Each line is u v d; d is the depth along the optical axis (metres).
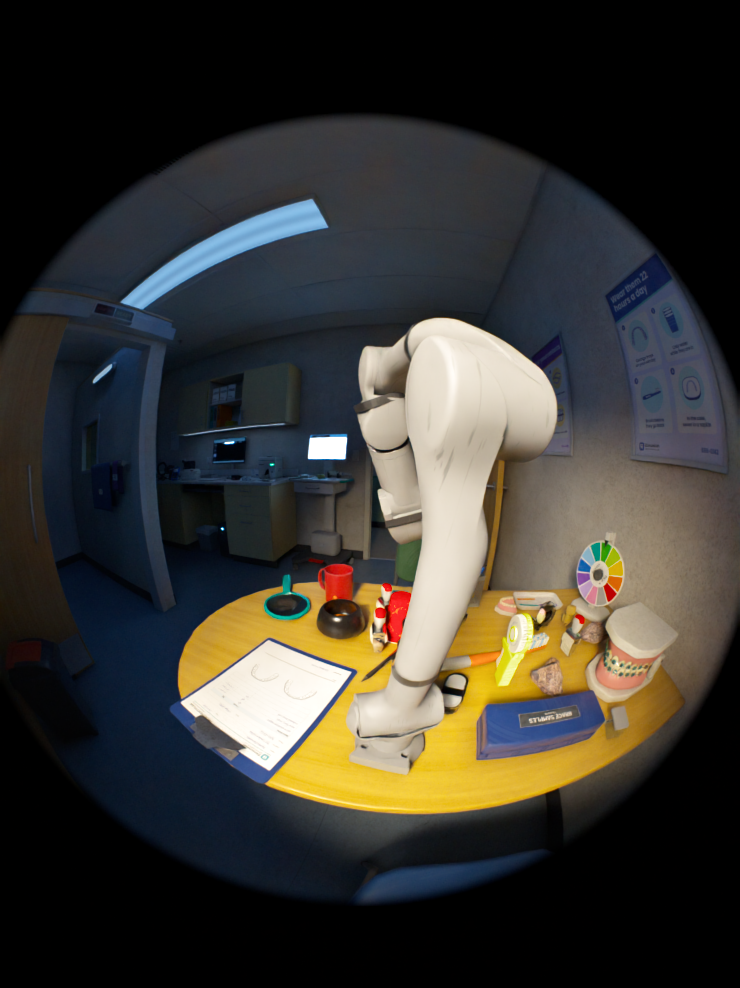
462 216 0.708
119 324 0.834
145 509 1.510
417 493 0.431
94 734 0.346
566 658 0.416
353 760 0.260
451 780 0.209
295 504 3.135
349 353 2.704
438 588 0.164
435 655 0.190
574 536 0.898
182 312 1.693
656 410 0.332
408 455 0.386
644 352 0.302
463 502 0.136
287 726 0.321
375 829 0.381
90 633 1.047
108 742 0.374
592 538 0.752
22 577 0.403
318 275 1.566
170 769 0.452
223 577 2.422
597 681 0.288
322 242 1.121
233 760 0.227
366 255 1.296
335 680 0.447
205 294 1.519
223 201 0.485
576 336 0.682
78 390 1.673
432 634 0.180
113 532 1.725
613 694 0.230
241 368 2.989
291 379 2.631
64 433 1.667
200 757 0.597
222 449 3.139
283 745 0.280
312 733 0.317
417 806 0.171
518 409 0.107
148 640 1.270
